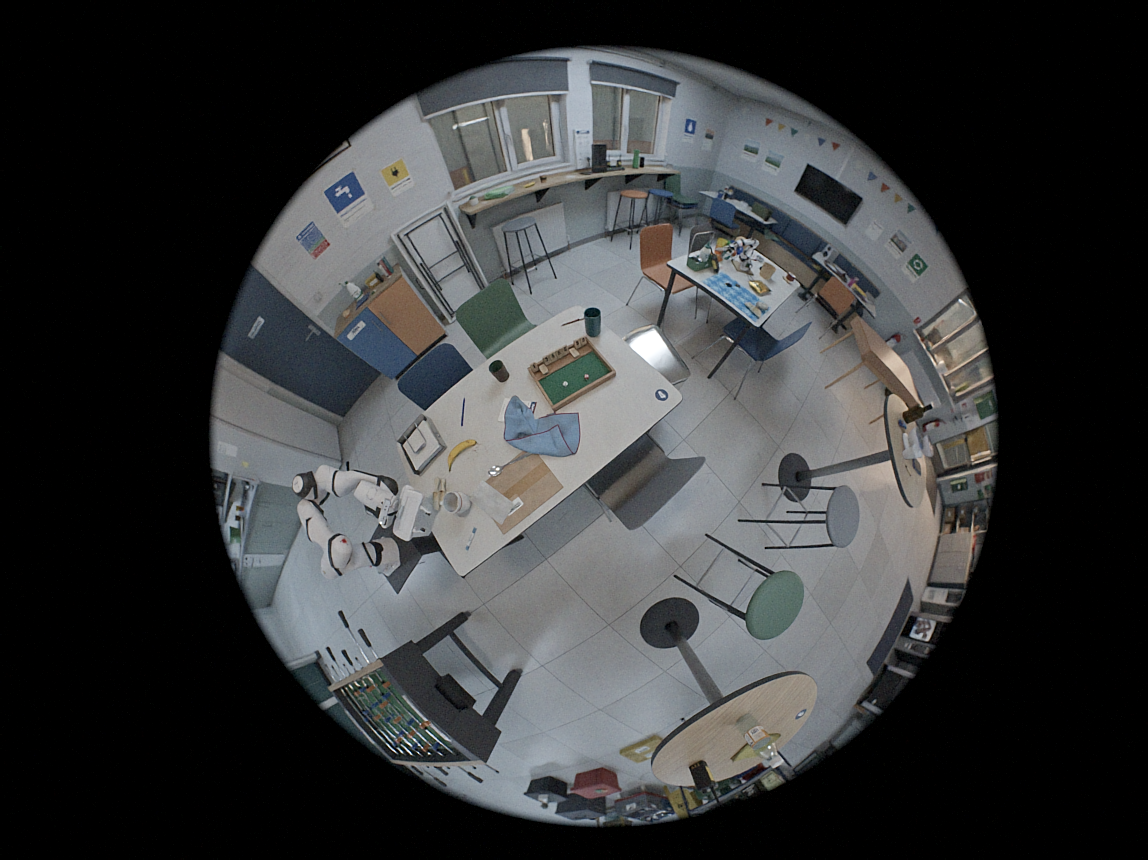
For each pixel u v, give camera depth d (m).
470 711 0.496
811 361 1.906
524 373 0.925
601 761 0.681
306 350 0.869
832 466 1.105
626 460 1.120
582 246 2.402
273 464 0.654
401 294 1.199
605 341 0.976
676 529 1.425
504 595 1.267
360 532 1.307
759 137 0.955
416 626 1.101
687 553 1.374
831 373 1.875
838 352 2.003
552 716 0.910
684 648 0.873
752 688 0.303
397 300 1.207
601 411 0.874
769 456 1.575
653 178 1.863
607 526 1.433
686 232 2.661
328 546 0.384
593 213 2.048
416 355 1.755
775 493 1.484
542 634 1.185
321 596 0.965
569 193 1.633
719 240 1.175
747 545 1.373
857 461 0.885
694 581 1.310
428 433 0.803
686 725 0.277
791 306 2.195
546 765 0.620
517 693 0.982
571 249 2.377
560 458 0.819
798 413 1.698
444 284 1.623
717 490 1.502
